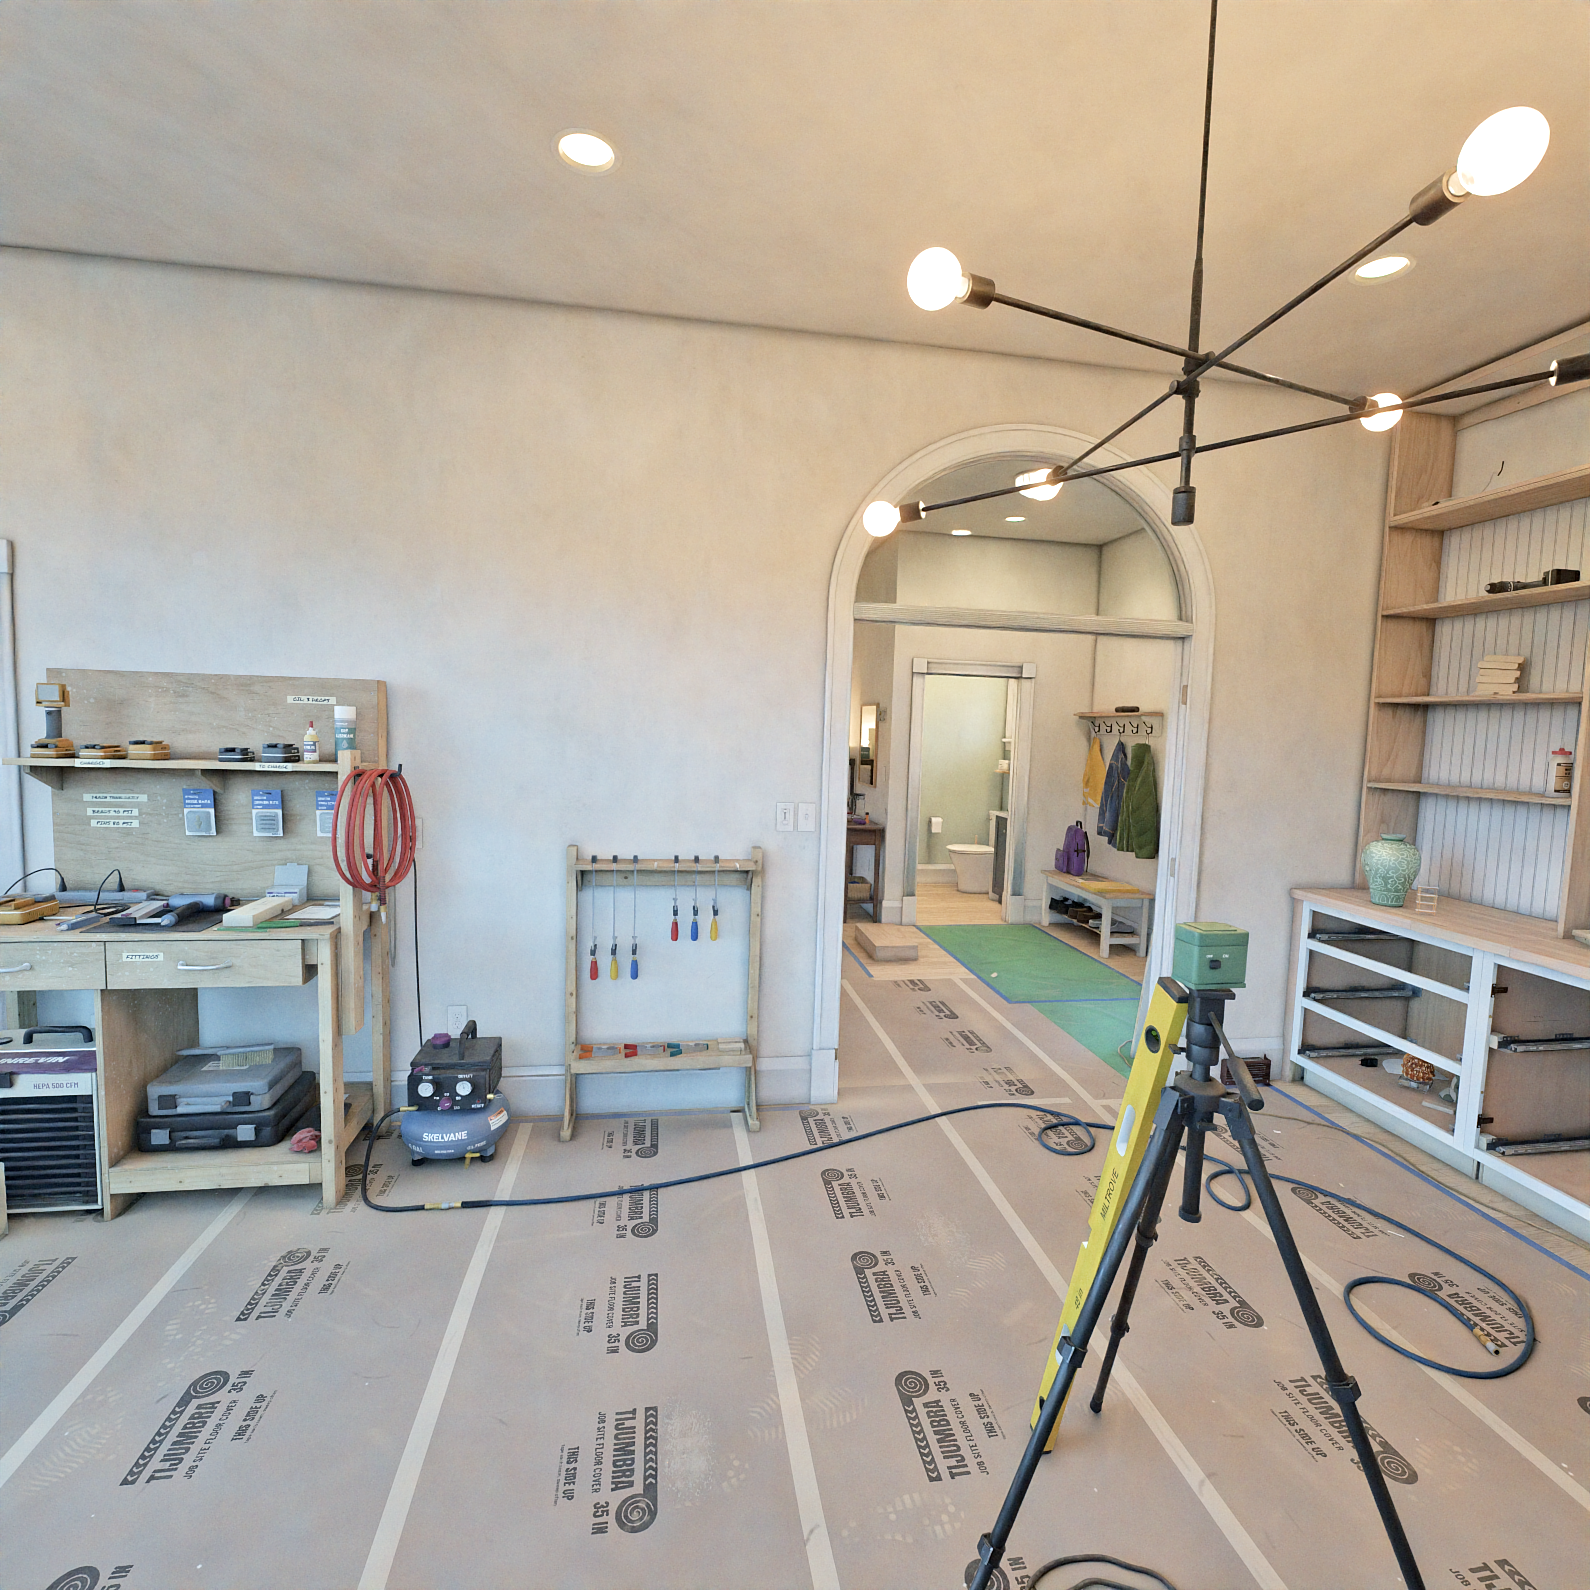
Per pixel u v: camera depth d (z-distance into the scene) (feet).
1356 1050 12.273
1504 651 11.249
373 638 9.929
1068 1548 5.203
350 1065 10.309
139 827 9.290
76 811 9.168
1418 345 10.250
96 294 9.136
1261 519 11.755
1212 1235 8.557
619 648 10.421
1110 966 18.423
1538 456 10.850
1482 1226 8.834
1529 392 10.875
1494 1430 6.180
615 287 9.518
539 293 9.701
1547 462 10.736
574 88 6.500
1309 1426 6.185
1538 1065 9.696
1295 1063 12.491
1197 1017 4.291
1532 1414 6.338
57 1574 4.825
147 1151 8.475
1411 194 7.420
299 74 6.420
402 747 10.091
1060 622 11.332
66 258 9.058
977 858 25.878
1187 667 11.764
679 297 9.703
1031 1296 7.552
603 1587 4.882
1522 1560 5.182
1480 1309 7.523
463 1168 9.395
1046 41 5.912
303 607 9.770
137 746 8.740
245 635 9.691
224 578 9.601
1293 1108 11.572
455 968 10.422
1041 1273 7.879
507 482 10.030
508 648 10.198
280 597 9.719
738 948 11.013
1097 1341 7.009
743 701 10.741
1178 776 11.928
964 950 19.376
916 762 21.399
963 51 6.026
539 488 10.098
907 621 11.073
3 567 9.141
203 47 6.171
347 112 6.823
